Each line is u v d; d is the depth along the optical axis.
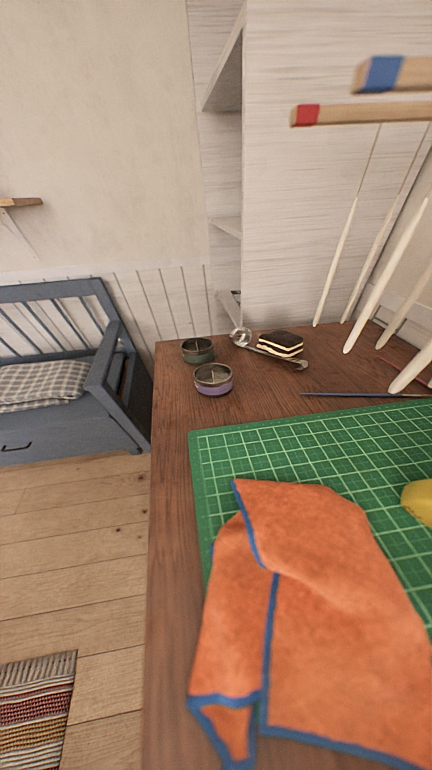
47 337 1.211
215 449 0.333
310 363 0.487
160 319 1.222
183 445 0.344
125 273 1.009
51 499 1.081
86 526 0.985
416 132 0.393
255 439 0.343
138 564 0.874
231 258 0.991
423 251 0.470
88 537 0.952
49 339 1.222
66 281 0.949
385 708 0.157
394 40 0.315
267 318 0.665
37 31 0.543
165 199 0.826
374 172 0.428
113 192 0.791
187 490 0.291
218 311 1.195
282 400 0.406
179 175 0.780
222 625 0.183
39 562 0.894
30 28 0.539
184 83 0.632
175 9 0.546
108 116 0.659
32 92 0.609
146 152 0.726
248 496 0.261
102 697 0.645
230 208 0.848
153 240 0.923
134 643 0.720
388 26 0.306
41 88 0.606
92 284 0.967
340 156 0.403
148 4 0.536
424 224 0.457
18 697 0.648
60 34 0.550
